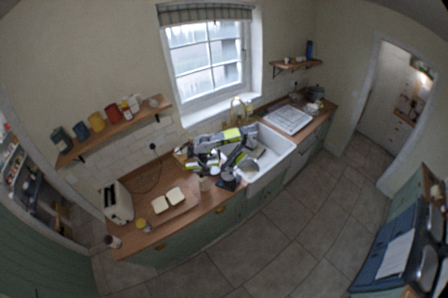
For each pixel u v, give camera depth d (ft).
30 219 1.916
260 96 5.023
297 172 6.787
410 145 2.910
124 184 3.550
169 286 3.654
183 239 3.274
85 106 2.185
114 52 2.033
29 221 1.810
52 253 2.090
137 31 2.055
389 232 2.497
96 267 3.738
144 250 2.512
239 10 3.063
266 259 4.219
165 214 2.839
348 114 5.626
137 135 3.236
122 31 1.886
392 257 1.402
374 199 4.692
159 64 2.712
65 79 1.649
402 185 3.559
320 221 4.837
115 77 2.313
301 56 4.783
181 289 3.592
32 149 1.553
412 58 2.763
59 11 0.815
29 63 0.901
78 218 5.439
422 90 2.870
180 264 4.325
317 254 3.906
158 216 2.807
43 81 1.316
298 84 6.154
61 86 1.651
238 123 4.855
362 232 3.855
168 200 3.084
